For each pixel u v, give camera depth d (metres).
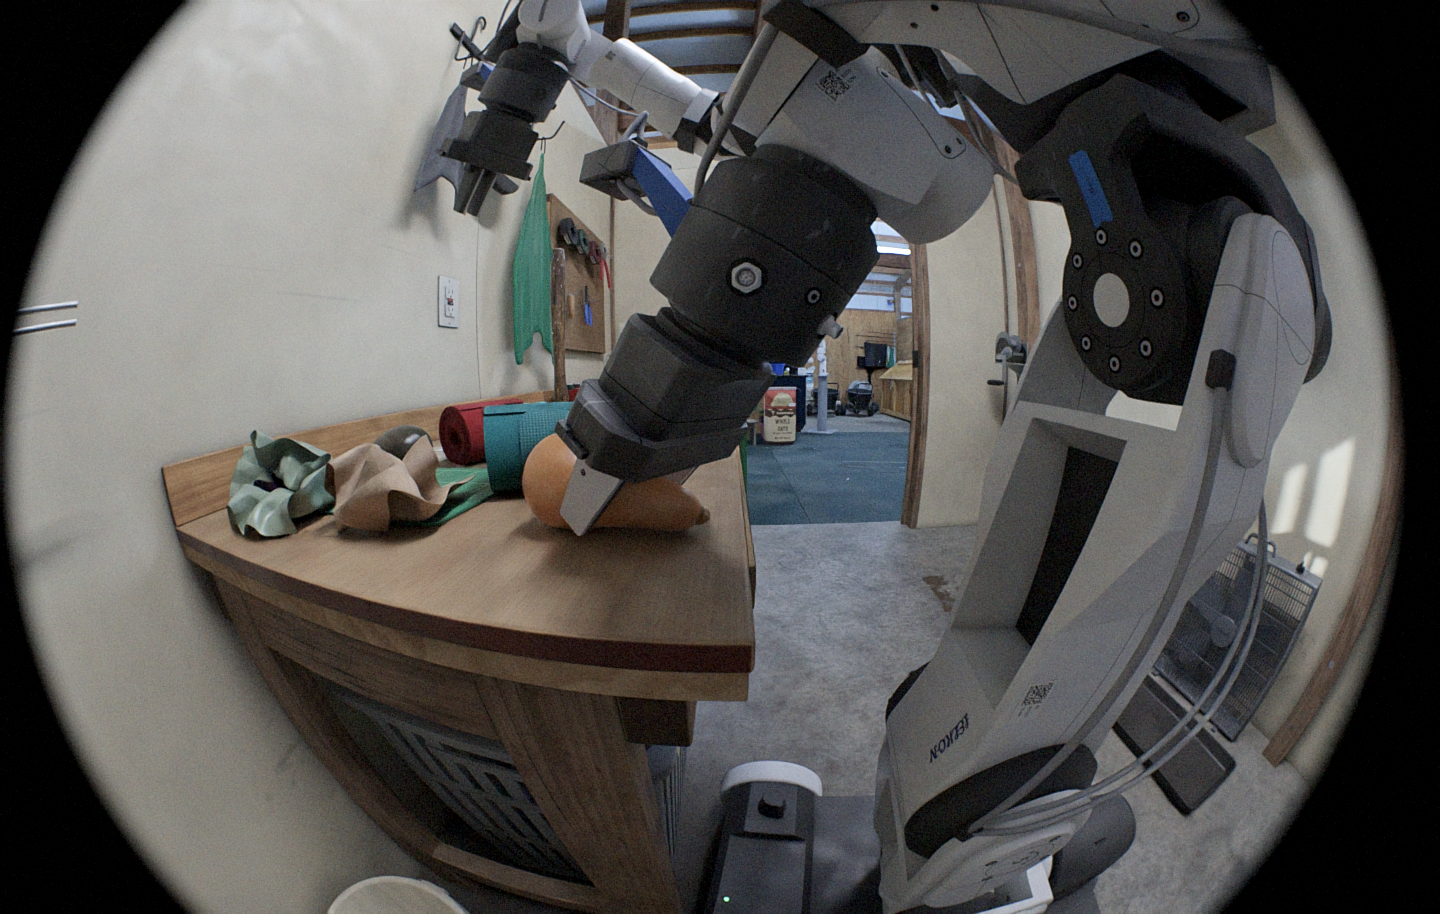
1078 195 0.127
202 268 0.186
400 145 0.463
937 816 0.148
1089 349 0.160
